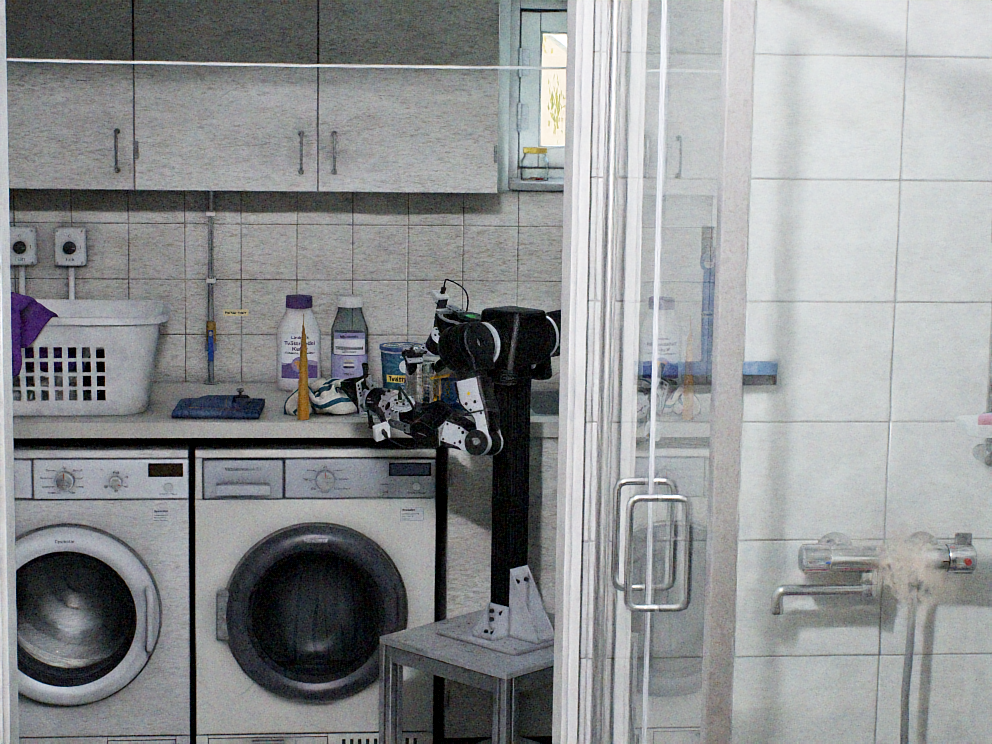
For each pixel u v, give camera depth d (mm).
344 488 5260
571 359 3511
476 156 5429
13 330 5038
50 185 5338
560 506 3613
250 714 5329
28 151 5320
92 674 5250
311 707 5341
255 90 5351
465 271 5794
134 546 5236
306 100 5367
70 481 5171
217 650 5296
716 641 2581
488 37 5387
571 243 3482
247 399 5384
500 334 4772
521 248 5799
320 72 5360
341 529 5261
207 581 5267
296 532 5234
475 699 5361
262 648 5282
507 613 4917
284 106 5364
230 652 5300
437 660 4826
